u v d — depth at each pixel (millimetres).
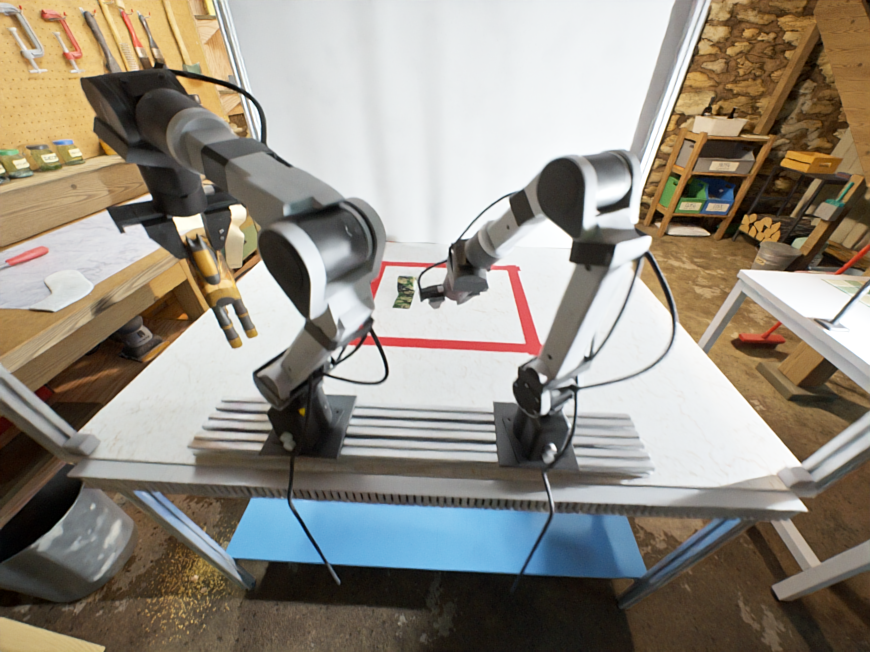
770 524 1275
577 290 354
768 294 1166
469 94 977
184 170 368
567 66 928
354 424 573
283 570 1122
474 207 1185
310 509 1074
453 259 549
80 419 924
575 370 451
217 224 471
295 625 1009
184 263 1191
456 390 679
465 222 1217
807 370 1736
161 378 684
